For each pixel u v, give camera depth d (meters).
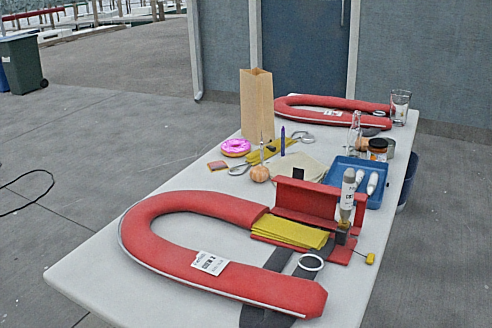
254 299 0.642
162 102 4.302
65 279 0.735
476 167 2.568
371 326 1.413
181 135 3.348
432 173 2.524
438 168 2.585
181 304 0.675
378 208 0.917
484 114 2.833
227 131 3.384
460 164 2.624
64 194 2.476
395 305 1.500
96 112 4.115
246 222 0.856
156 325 0.629
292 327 0.616
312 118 1.457
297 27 3.456
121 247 0.833
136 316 0.648
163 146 3.144
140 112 4.011
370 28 3.030
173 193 0.964
